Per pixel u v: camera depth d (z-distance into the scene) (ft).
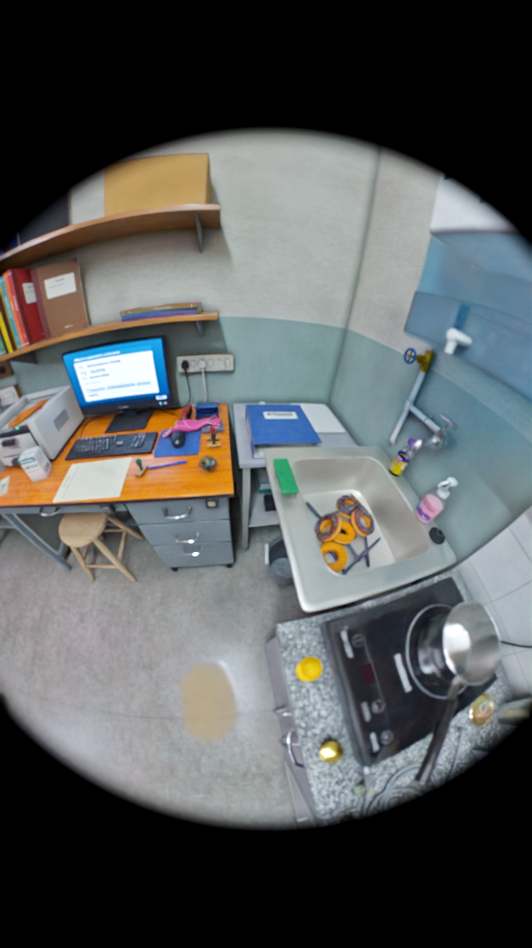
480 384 1.310
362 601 3.306
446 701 0.597
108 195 0.885
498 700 0.699
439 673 0.753
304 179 1.425
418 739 0.581
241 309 2.788
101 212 1.261
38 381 2.619
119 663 2.609
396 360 2.273
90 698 2.029
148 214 1.175
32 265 1.354
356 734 0.670
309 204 1.715
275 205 1.710
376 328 2.489
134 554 4.140
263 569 4.284
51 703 1.695
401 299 1.917
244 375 3.590
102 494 2.171
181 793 1.256
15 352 1.631
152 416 3.403
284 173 1.352
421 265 1.470
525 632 0.805
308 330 3.171
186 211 1.261
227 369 3.334
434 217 0.651
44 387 2.736
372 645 1.011
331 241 2.139
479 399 1.350
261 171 1.313
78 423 3.018
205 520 2.938
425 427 2.020
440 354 1.646
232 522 5.017
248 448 2.969
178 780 1.416
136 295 2.285
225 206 1.647
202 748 1.885
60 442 2.557
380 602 1.378
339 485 2.878
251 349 3.280
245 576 4.143
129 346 2.401
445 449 1.793
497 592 1.128
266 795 1.384
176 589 3.778
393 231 1.585
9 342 1.532
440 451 1.857
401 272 1.762
